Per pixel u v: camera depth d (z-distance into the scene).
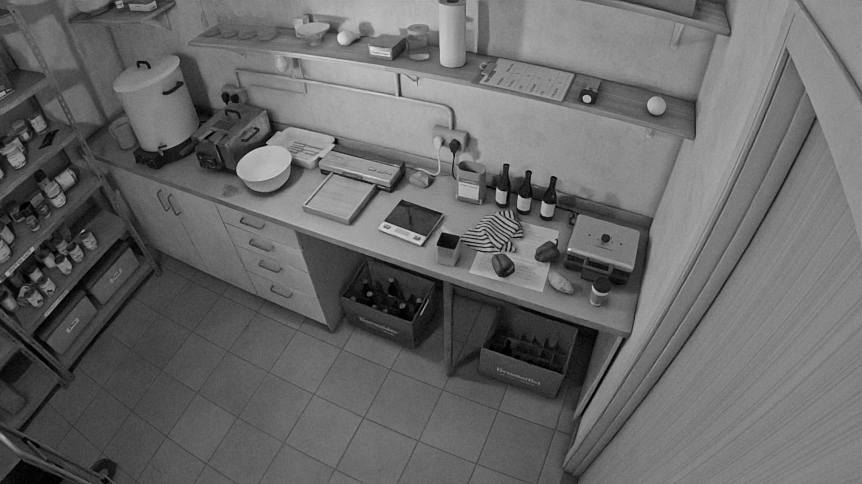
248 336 2.624
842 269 0.485
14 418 2.055
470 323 2.669
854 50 0.400
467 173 1.909
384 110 2.073
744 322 0.781
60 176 2.192
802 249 0.613
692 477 0.778
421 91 1.923
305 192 2.094
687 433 0.897
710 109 1.189
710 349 0.928
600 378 1.880
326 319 2.524
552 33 1.527
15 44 1.927
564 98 1.460
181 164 2.282
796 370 0.538
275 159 2.163
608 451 1.630
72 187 2.274
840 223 0.511
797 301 0.592
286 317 2.714
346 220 1.926
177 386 2.391
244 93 2.332
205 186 2.151
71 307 2.363
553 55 1.583
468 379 2.433
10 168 1.873
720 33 1.077
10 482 1.470
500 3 1.525
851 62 0.404
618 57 1.486
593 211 1.966
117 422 2.214
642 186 1.795
